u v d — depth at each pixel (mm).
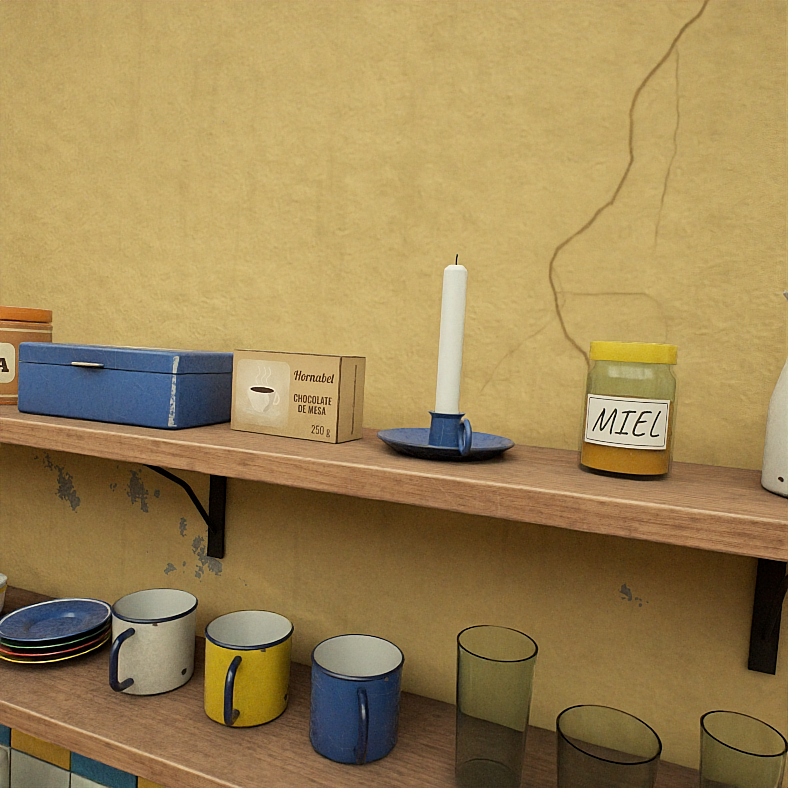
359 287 695
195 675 699
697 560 582
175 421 591
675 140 574
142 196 800
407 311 676
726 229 562
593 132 599
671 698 595
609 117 594
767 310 553
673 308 580
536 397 629
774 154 546
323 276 711
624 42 586
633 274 592
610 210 597
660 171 580
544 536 632
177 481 699
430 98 657
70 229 847
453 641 672
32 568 899
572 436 618
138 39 792
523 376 633
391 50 670
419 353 673
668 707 596
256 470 508
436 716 647
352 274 697
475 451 498
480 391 650
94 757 587
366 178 687
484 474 464
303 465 492
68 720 605
